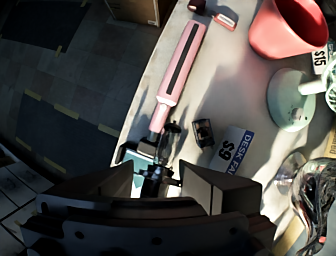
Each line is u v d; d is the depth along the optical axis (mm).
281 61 207
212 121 212
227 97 210
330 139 212
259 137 214
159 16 878
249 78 208
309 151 218
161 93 180
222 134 213
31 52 1010
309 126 215
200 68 207
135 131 211
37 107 1043
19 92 1033
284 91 188
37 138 1061
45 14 981
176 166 215
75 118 1055
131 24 1019
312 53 204
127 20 998
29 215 580
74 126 1059
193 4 184
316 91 154
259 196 50
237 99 210
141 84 207
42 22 988
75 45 1020
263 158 217
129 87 1052
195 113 211
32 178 881
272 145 216
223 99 210
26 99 1035
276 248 223
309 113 191
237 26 203
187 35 175
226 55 206
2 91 1025
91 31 1016
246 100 210
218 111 211
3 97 1029
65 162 1076
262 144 215
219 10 200
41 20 984
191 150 214
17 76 1021
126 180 92
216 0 199
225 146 201
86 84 1045
